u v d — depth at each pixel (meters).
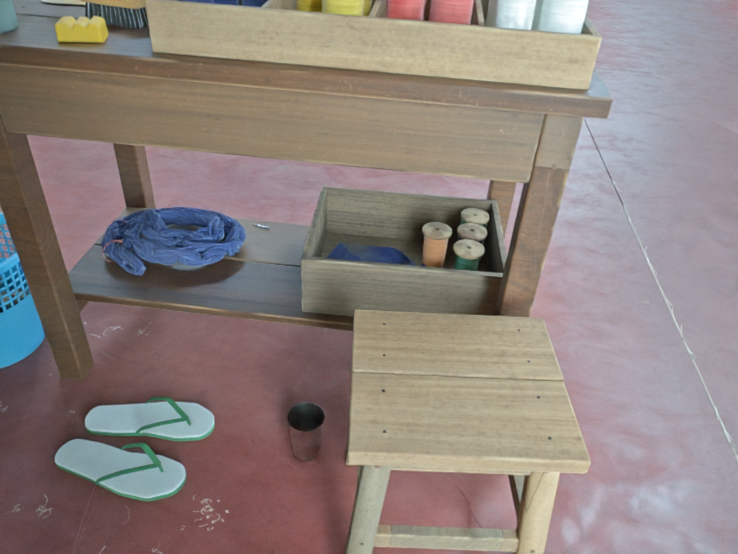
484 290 1.173
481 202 1.385
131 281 1.294
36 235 1.105
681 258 1.845
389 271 1.165
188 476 1.150
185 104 0.927
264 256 1.393
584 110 0.835
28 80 0.933
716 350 1.515
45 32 0.933
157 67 0.868
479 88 0.834
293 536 1.064
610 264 1.799
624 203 2.108
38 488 1.114
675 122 2.751
